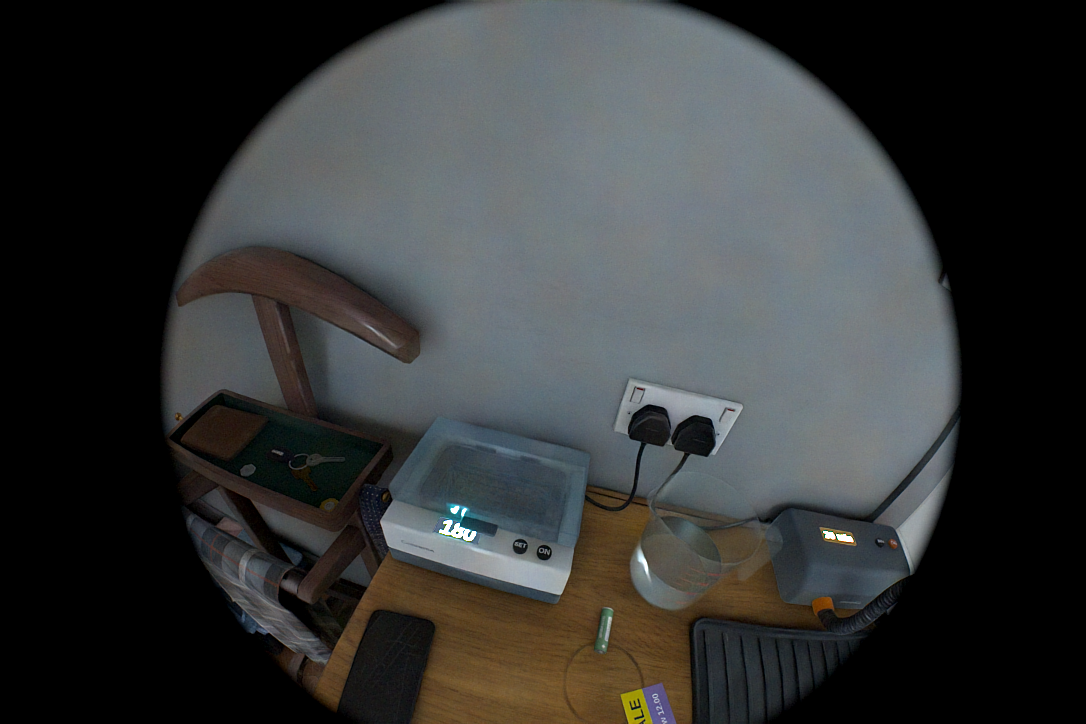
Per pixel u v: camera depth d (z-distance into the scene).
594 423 0.489
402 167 0.342
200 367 0.590
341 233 0.394
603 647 0.354
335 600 0.929
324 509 0.407
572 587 0.420
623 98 0.280
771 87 0.251
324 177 0.358
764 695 0.328
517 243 0.369
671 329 0.393
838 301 0.340
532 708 0.307
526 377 0.465
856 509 0.498
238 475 0.418
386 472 0.645
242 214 0.396
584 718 0.305
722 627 0.394
